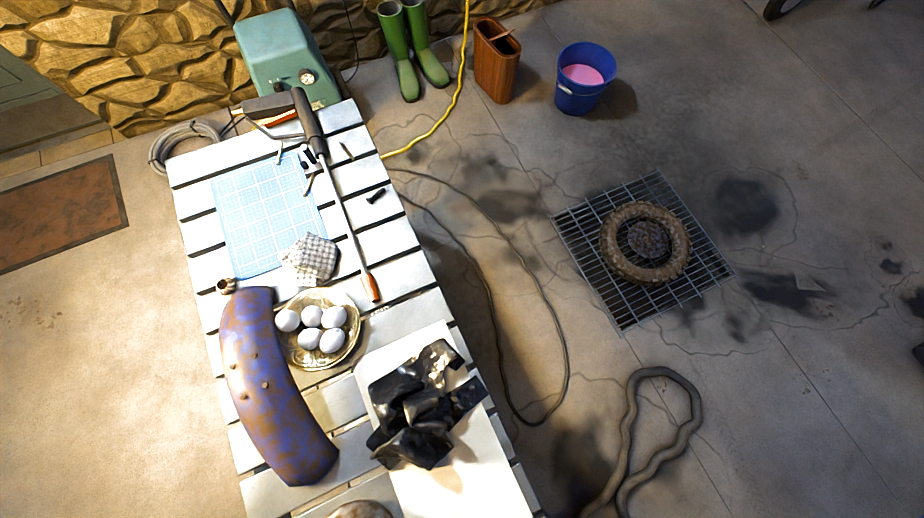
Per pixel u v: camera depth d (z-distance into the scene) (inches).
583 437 57.17
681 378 59.23
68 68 59.37
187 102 72.30
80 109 70.84
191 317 61.89
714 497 54.88
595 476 55.40
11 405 56.66
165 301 62.69
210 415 56.90
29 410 56.49
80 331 60.66
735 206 71.80
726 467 56.28
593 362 61.08
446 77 78.39
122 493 53.14
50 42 55.64
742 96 81.30
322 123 38.80
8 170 70.41
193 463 54.65
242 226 34.47
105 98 65.45
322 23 70.34
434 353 30.24
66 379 58.12
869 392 60.58
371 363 30.68
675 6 90.48
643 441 57.22
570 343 62.04
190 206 35.15
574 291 65.14
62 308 61.85
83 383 57.98
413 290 32.93
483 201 70.75
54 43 55.94
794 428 58.42
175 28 60.91
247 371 25.92
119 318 61.53
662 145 76.29
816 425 58.65
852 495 55.44
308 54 57.96
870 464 57.04
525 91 80.21
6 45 53.81
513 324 62.88
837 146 77.35
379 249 34.16
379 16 67.54
